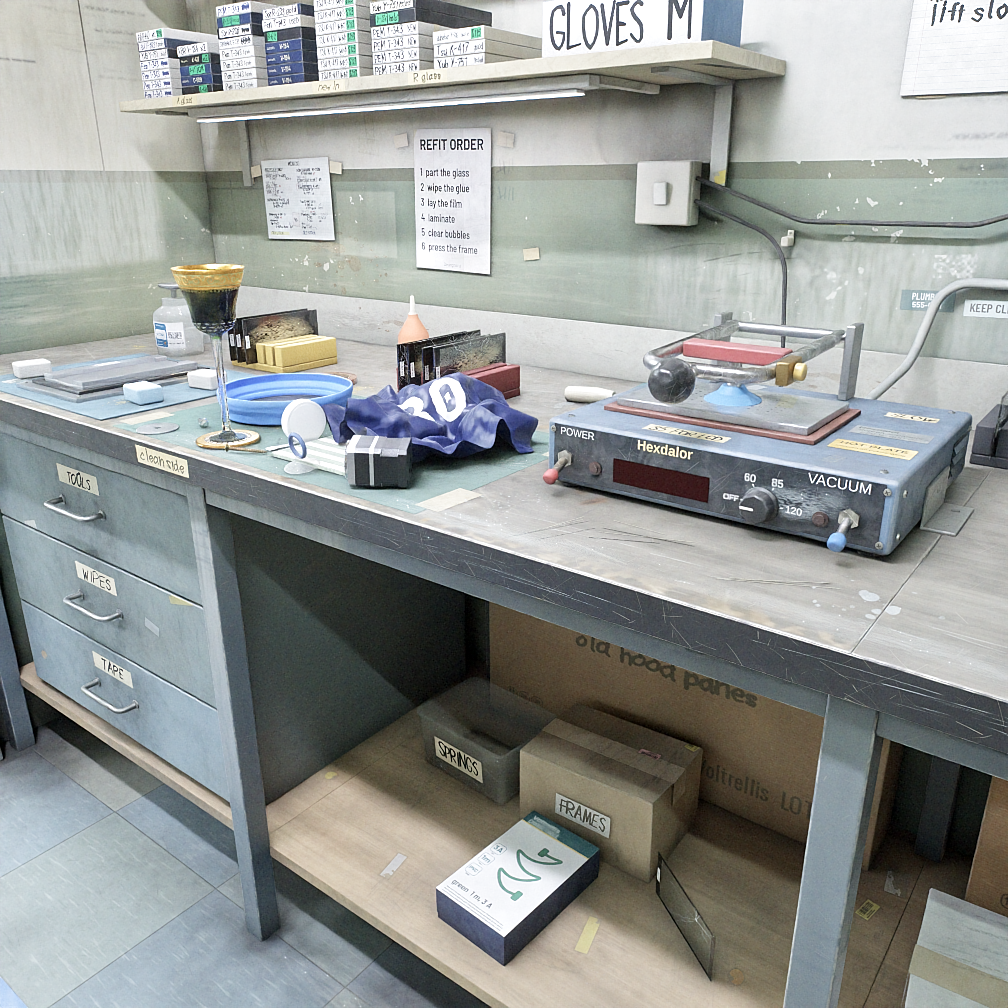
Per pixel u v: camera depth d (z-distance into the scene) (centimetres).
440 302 157.6
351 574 140.3
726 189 118.1
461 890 113.1
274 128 171.1
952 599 65.1
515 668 154.2
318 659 138.3
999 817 108.9
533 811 127.3
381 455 87.1
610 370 139.1
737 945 110.9
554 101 132.6
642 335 133.9
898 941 111.4
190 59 150.8
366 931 133.0
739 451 76.5
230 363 151.8
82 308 172.7
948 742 58.5
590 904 117.3
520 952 110.0
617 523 79.9
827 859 66.5
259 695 130.0
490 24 131.6
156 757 147.7
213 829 154.1
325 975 125.6
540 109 134.5
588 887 120.1
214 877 143.4
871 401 93.6
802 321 119.1
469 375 120.0
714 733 131.9
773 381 123.3
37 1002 121.6
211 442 103.4
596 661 142.2
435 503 84.9
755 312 122.7
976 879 113.0
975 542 75.4
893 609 63.6
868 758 62.1
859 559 72.1
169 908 137.3
